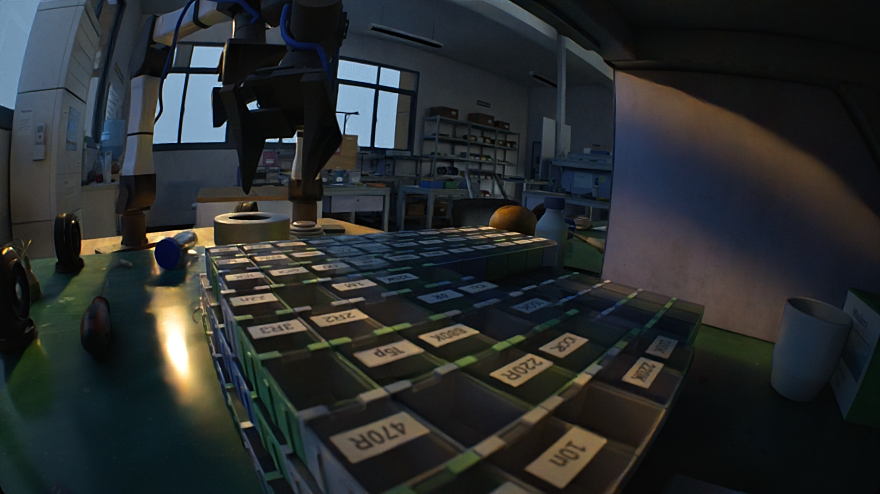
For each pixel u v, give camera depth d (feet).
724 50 0.747
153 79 1.603
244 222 0.969
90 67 3.393
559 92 14.139
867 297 0.365
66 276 0.804
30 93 2.015
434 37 18.404
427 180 14.380
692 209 0.977
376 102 19.724
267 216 1.133
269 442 0.302
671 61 0.909
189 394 0.491
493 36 17.467
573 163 13.120
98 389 0.388
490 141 24.300
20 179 2.172
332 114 1.185
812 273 0.629
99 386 0.397
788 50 0.562
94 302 0.585
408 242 0.955
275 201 5.225
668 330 0.668
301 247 0.843
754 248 0.805
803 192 0.649
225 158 14.853
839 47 0.401
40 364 0.347
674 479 0.254
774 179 0.732
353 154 11.210
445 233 1.182
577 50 15.033
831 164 0.550
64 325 0.522
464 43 19.109
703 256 0.953
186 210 13.941
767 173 0.750
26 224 2.342
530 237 1.139
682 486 0.240
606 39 0.893
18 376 0.273
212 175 14.566
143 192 1.720
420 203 21.898
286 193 5.748
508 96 26.640
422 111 21.832
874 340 0.269
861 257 0.471
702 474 0.346
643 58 0.981
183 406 0.453
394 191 21.592
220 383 0.511
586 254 2.174
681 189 1.003
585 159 12.813
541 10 0.751
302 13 1.051
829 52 0.439
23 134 2.082
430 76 21.701
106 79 7.051
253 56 1.348
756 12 0.545
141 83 1.523
